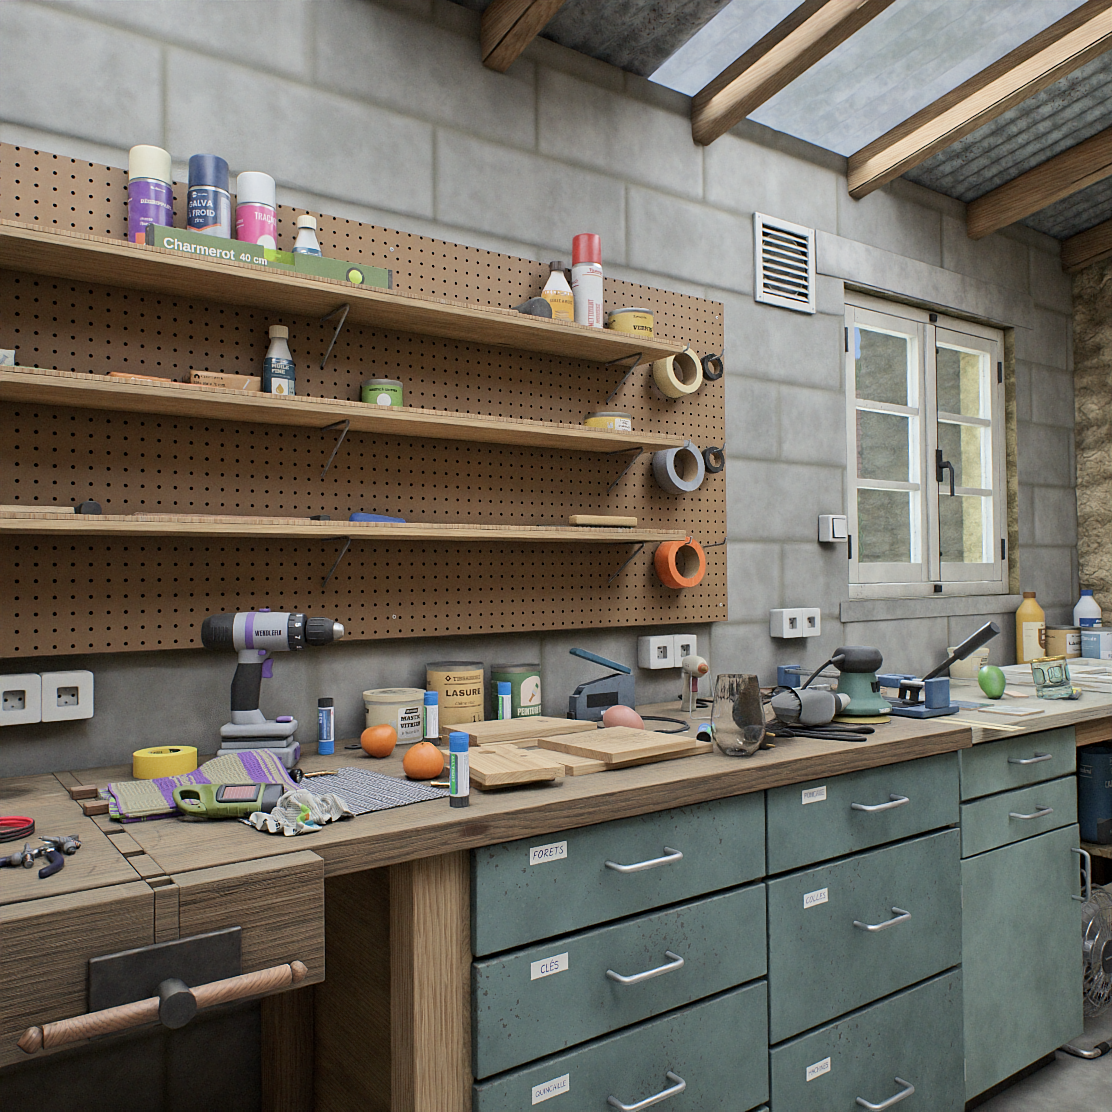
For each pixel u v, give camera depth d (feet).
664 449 6.709
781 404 8.186
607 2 6.535
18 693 4.704
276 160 5.631
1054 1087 7.061
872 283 8.929
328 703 5.252
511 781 4.264
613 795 4.288
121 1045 5.045
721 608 7.497
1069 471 11.077
